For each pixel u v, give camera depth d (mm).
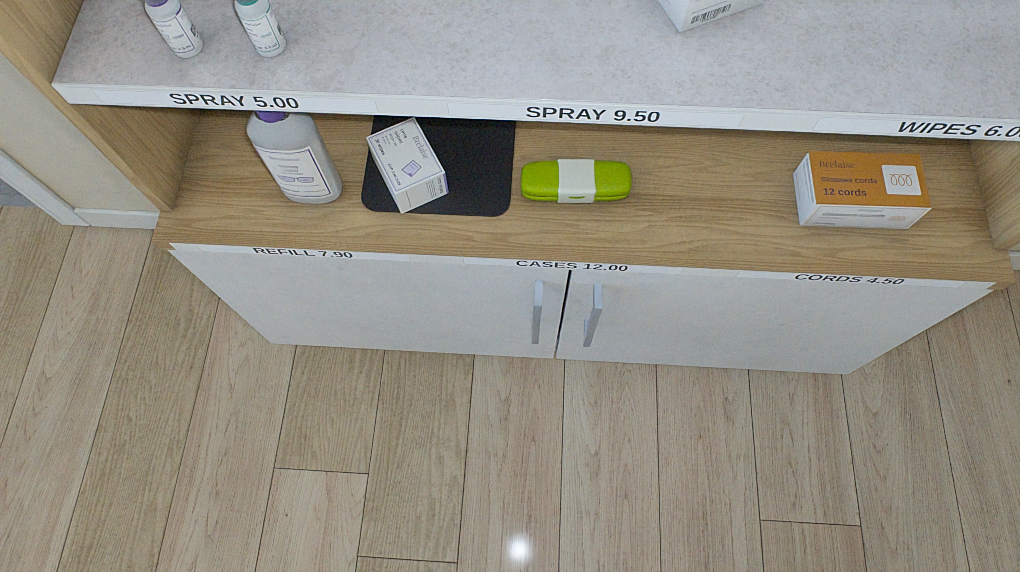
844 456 1408
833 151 991
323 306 1185
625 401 1461
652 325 1170
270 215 970
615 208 963
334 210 971
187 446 1443
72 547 1370
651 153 996
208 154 1012
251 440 1446
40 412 1478
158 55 728
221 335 1538
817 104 687
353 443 1439
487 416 1455
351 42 730
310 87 708
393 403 1470
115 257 1619
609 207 963
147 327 1549
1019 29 719
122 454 1440
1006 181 909
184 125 996
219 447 1441
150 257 1617
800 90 694
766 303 1045
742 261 927
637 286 1015
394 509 1386
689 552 1343
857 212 904
